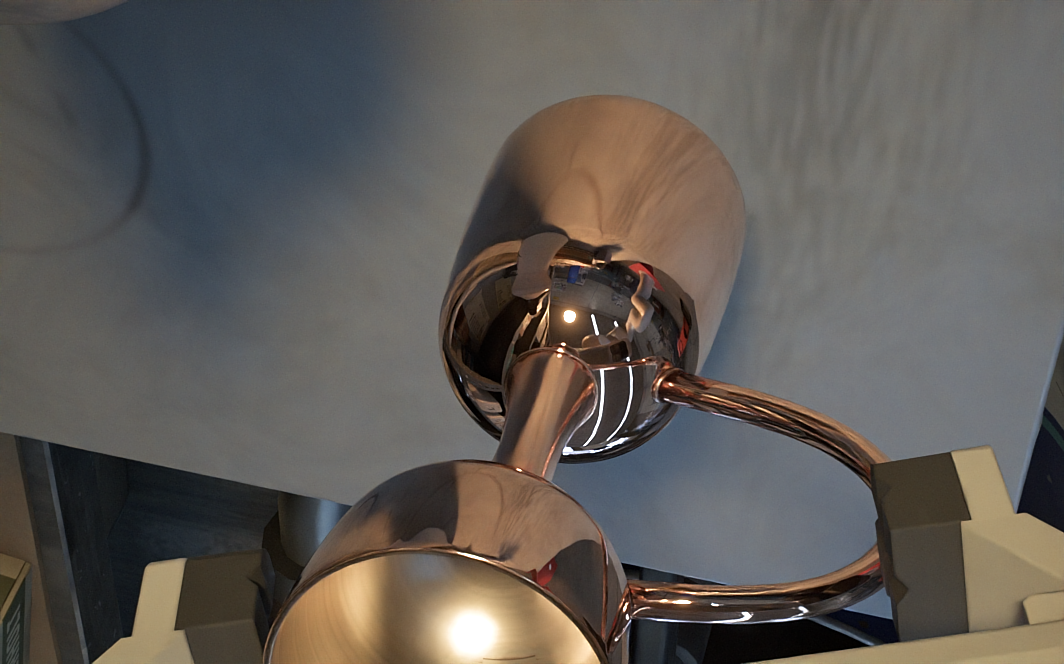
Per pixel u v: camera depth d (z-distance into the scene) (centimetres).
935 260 43.3
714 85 41.6
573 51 41.9
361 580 29.8
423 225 45.8
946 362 45.0
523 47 42.1
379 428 50.4
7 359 51.7
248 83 44.3
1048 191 41.5
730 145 42.5
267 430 51.3
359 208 45.9
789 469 48.2
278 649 27.8
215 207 46.8
